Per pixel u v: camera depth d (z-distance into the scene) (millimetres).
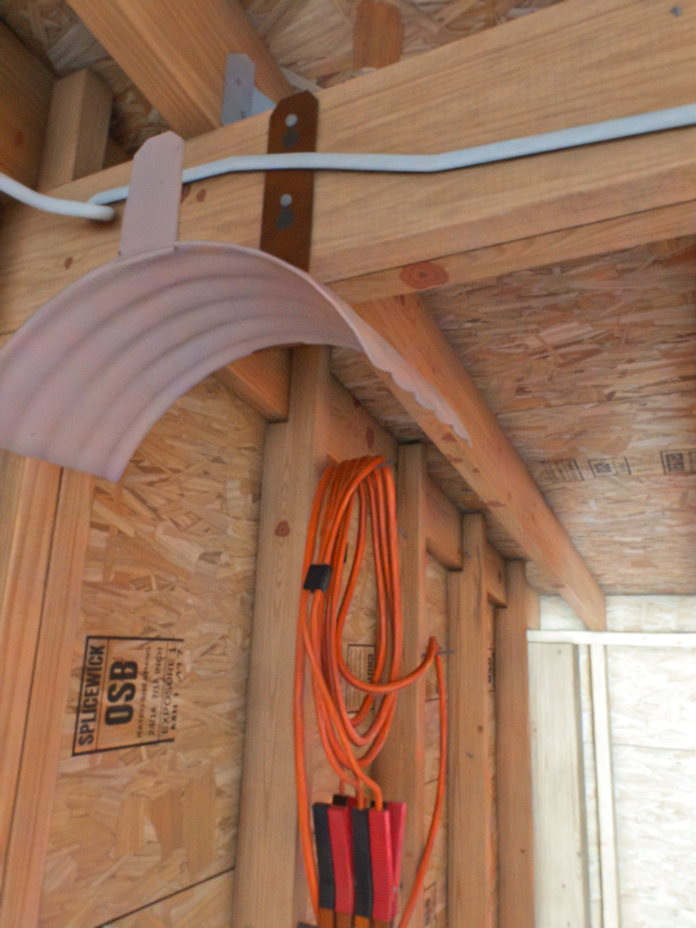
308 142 504
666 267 855
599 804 2127
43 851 550
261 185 520
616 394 1145
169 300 411
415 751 1233
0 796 522
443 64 470
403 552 1335
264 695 935
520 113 433
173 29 518
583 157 407
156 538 818
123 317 419
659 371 1069
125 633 763
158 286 396
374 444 1299
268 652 948
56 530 587
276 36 631
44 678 564
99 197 592
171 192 364
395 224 456
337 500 846
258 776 910
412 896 1132
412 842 1198
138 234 368
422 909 1193
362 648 1269
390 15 602
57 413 447
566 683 2205
